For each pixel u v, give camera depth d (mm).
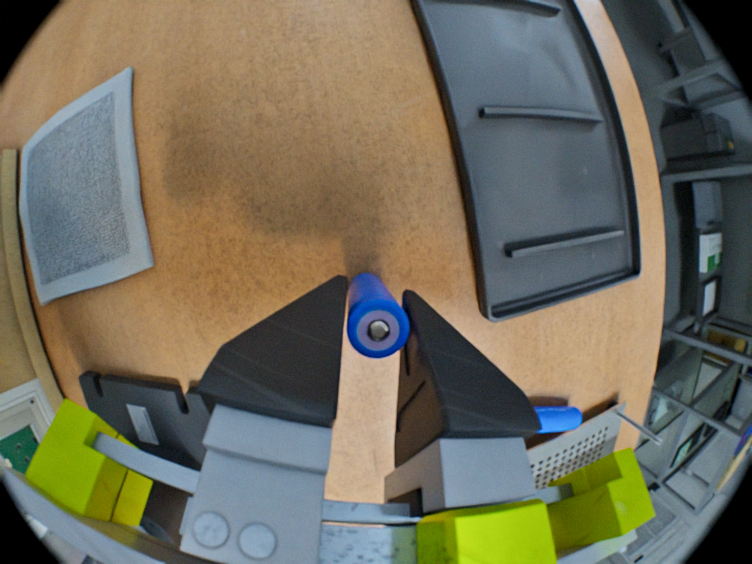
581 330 158
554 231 143
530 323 153
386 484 70
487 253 141
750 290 745
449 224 141
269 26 116
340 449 157
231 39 115
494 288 145
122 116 111
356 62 124
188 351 141
